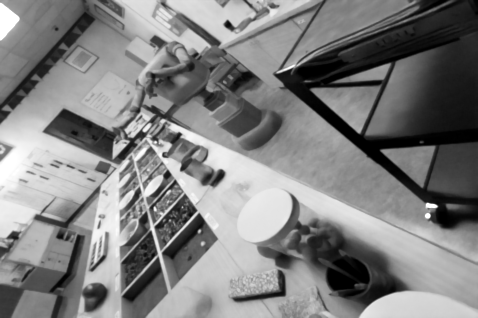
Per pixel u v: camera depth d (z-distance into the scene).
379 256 0.377
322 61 0.572
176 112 7.050
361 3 0.591
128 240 1.031
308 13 1.613
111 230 1.344
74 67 6.492
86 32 6.356
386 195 1.413
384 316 0.214
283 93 3.132
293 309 0.412
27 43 4.949
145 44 6.062
